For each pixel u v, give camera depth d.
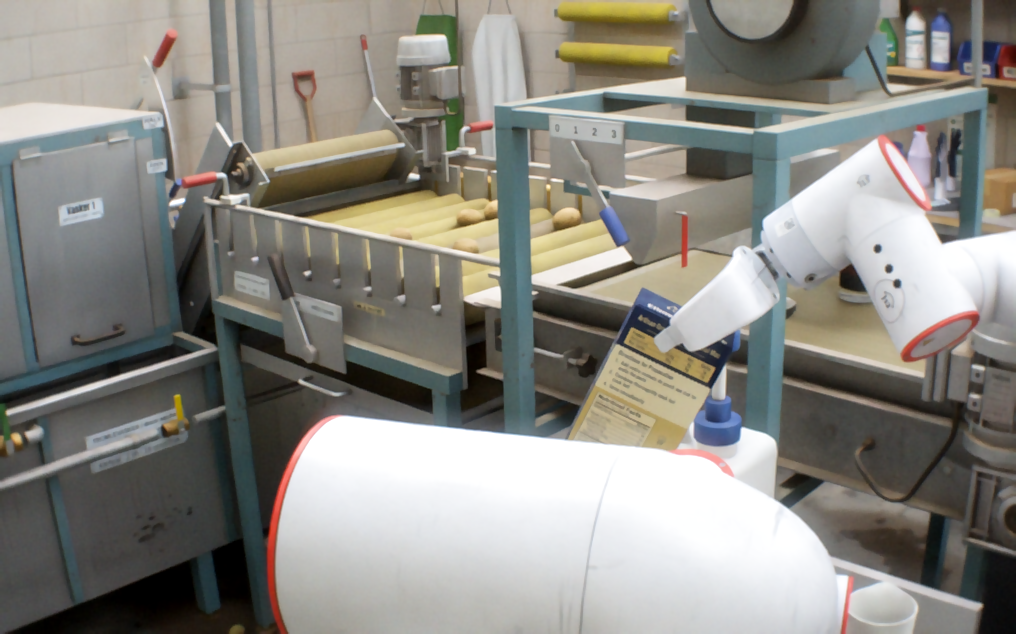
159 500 2.897
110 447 2.692
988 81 3.839
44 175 2.684
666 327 1.079
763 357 1.623
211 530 3.039
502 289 1.968
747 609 0.437
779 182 1.547
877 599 1.311
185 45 5.240
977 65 2.102
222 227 2.739
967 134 2.145
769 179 1.548
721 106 1.853
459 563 0.451
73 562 2.703
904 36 4.286
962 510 1.576
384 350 2.365
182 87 5.233
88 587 2.768
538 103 1.901
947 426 1.538
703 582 0.433
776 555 0.450
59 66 4.773
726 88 1.939
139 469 2.837
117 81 5.010
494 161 3.082
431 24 6.062
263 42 5.567
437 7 6.083
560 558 0.440
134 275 2.933
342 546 0.468
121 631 3.031
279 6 5.593
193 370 2.914
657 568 0.432
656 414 1.117
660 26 5.112
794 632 0.452
